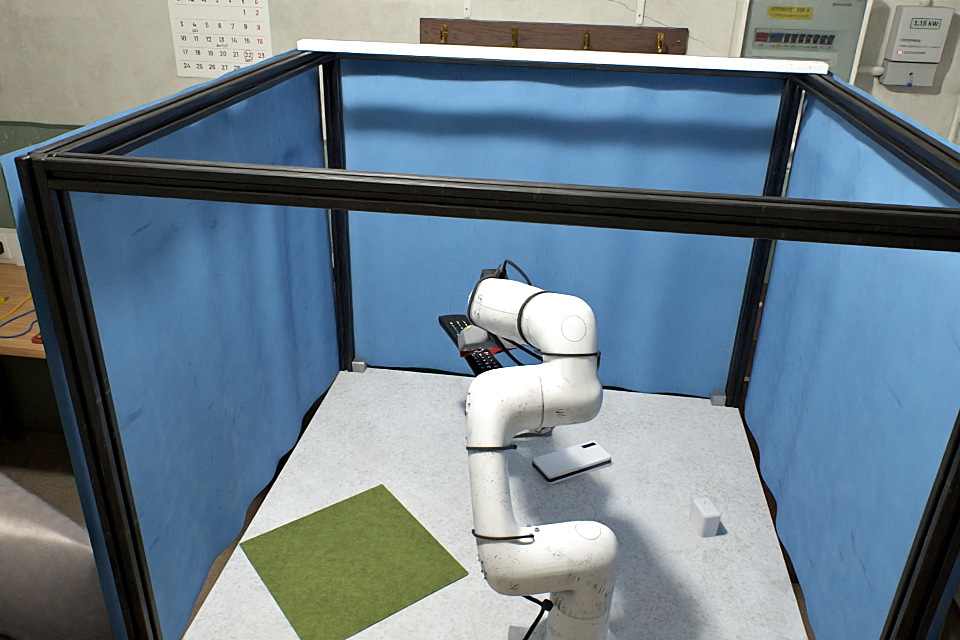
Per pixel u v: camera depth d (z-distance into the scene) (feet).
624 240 5.490
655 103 5.069
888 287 3.353
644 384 5.922
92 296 2.889
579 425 5.532
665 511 4.721
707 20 6.693
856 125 3.520
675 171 5.220
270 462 4.865
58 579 4.756
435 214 2.278
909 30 6.338
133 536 3.106
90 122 7.906
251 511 8.558
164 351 3.484
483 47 4.609
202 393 3.872
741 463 5.175
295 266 5.112
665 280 5.549
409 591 4.086
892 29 6.470
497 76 5.121
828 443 3.941
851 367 3.711
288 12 7.161
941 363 2.828
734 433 5.489
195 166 2.348
